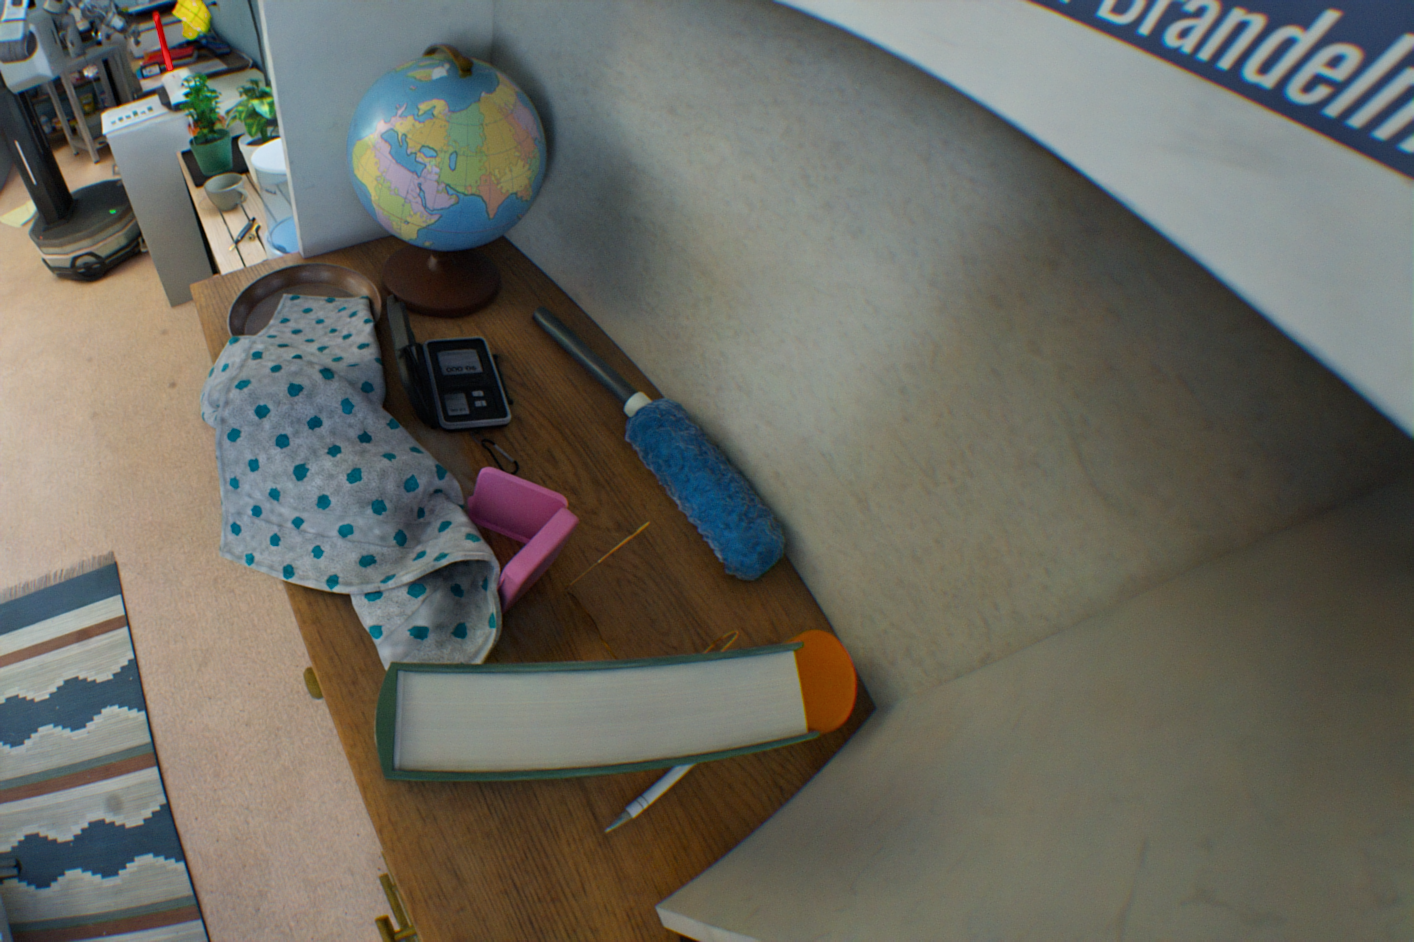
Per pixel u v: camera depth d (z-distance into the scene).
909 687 0.243
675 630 0.360
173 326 1.882
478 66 0.390
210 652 1.184
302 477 0.412
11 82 1.435
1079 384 0.098
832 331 0.275
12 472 1.566
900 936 0.074
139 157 1.448
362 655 0.384
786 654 0.137
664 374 0.481
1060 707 0.082
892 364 0.232
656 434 0.421
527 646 0.372
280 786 0.996
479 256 0.620
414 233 0.484
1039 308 0.113
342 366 0.474
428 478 0.410
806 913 0.132
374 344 0.509
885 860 0.120
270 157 0.751
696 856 0.259
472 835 0.300
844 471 0.296
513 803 0.308
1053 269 0.098
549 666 0.149
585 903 0.258
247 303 0.613
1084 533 0.101
